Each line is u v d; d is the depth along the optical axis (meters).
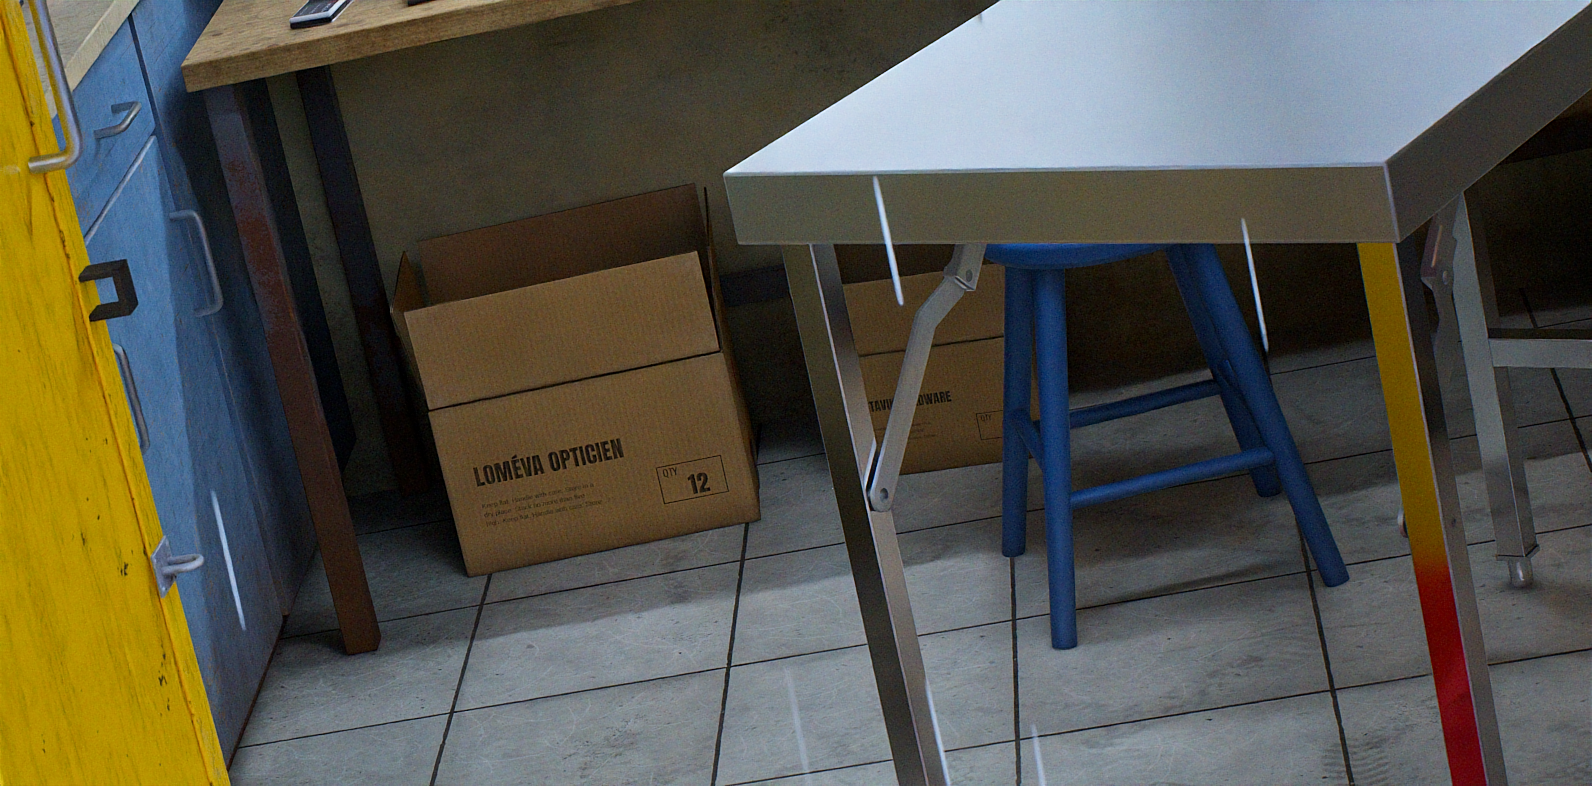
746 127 5.477
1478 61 3.265
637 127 5.500
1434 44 3.337
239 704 4.810
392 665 5.107
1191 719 4.405
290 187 5.584
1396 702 4.323
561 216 5.456
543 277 5.480
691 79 5.467
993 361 5.205
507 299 5.187
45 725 2.678
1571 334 4.367
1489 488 4.482
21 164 2.801
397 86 5.533
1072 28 3.647
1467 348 4.435
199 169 5.096
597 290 5.175
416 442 5.642
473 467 5.276
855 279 5.428
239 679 4.831
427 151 5.556
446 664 5.066
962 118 3.467
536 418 5.247
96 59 4.710
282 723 5.016
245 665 4.870
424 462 5.664
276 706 5.073
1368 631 4.505
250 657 4.901
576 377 5.226
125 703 2.830
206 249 4.912
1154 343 5.486
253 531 5.028
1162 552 4.850
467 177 5.559
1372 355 5.286
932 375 5.234
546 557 5.305
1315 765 4.231
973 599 4.856
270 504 5.140
